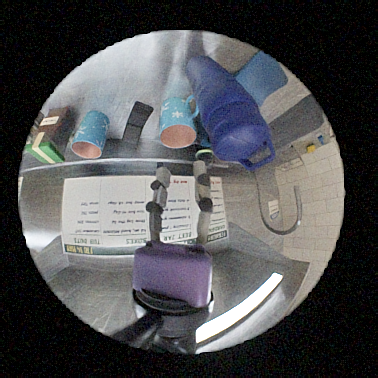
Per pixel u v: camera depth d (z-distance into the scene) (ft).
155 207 0.324
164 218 1.131
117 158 1.061
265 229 1.756
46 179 0.700
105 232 0.887
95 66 0.251
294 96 0.423
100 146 0.710
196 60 0.311
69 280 0.446
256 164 0.314
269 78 0.366
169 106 0.667
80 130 0.542
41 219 0.590
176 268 0.184
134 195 1.075
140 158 1.155
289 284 0.339
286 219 2.075
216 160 1.533
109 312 0.309
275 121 1.366
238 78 0.446
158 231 0.308
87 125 0.570
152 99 0.684
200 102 0.317
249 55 0.253
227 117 0.229
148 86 0.551
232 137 0.237
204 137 0.884
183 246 0.218
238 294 0.470
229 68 0.398
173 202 1.203
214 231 1.299
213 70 0.253
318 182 1.217
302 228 1.571
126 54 0.257
